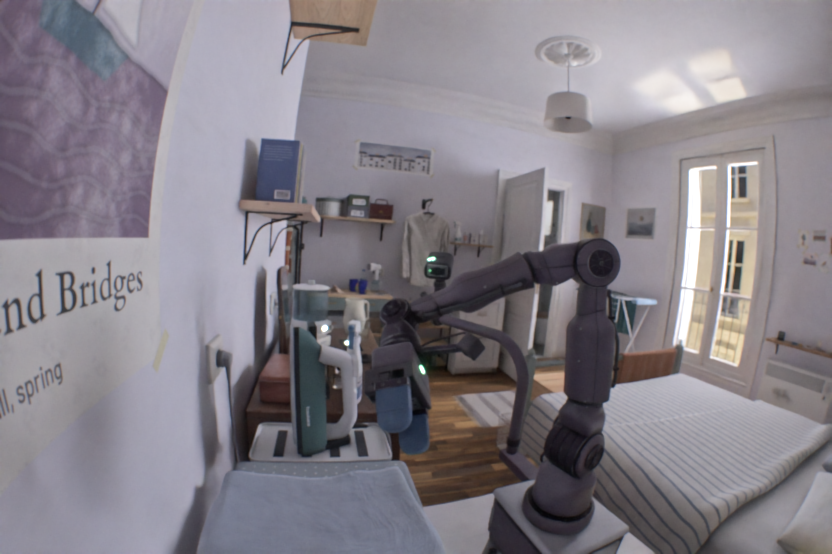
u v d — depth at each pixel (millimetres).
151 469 345
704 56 1891
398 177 3672
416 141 3674
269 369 914
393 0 1977
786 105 1905
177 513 393
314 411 675
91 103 206
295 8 978
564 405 521
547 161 4121
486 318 3654
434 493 1746
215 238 652
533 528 496
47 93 140
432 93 3482
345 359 718
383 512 518
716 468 999
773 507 723
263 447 674
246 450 905
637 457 1162
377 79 3267
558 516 491
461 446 2261
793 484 790
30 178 147
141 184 336
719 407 1596
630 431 1369
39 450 144
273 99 1049
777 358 2162
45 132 153
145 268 367
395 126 3595
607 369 483
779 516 662
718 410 1506
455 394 3143
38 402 158
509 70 2875
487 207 3977
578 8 1817
